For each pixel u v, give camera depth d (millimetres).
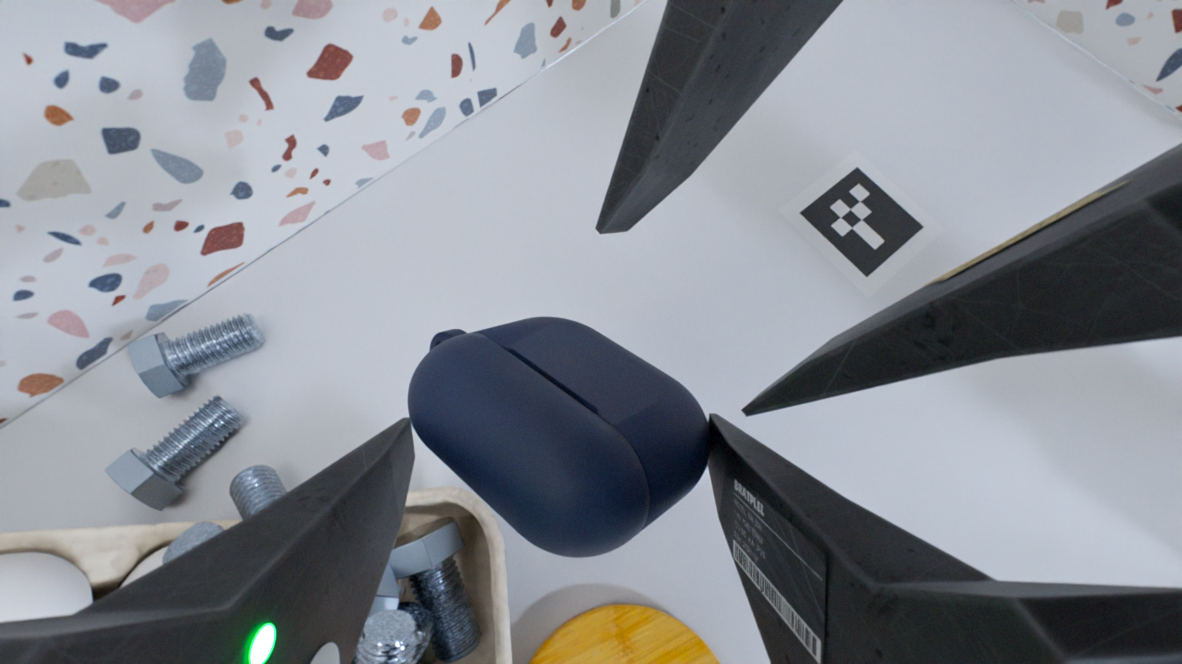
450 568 231
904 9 424
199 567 72
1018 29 426
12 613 173
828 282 340
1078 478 309
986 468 307
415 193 341
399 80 301
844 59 403
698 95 89
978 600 55
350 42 264
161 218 260
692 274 335
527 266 330
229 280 314
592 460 96
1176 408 327
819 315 332
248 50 234
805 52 402
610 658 254
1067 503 304
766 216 353
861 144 378
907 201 364
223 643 65
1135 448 317
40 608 178
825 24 413
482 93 355
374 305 315
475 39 318
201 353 280
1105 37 409
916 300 84
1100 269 62
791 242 348
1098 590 56
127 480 248
